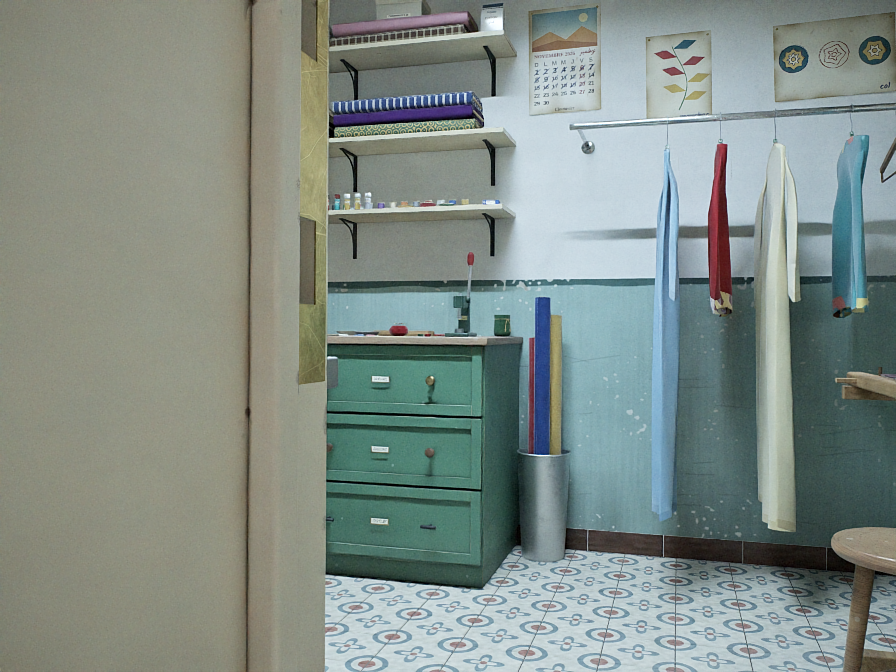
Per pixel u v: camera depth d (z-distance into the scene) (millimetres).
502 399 3032
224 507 214
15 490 147
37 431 152
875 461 2980
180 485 195
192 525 200
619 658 2196
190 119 198
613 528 3244
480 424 2739
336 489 2887
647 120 2862
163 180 188
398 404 2822
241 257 222
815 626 2447
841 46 3013
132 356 178
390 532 2837
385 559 2887
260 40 224
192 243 200
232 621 219
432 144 3325
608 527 3250
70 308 160
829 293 3024
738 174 3115
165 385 189
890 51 2967
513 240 3362
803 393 3049
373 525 2855
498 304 3378
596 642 2308
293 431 231
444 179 3446
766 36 3088
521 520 3174
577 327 3286
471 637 2339
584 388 3278
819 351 3033
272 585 223
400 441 2828
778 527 2554
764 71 3090
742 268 3110
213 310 209
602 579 2900
